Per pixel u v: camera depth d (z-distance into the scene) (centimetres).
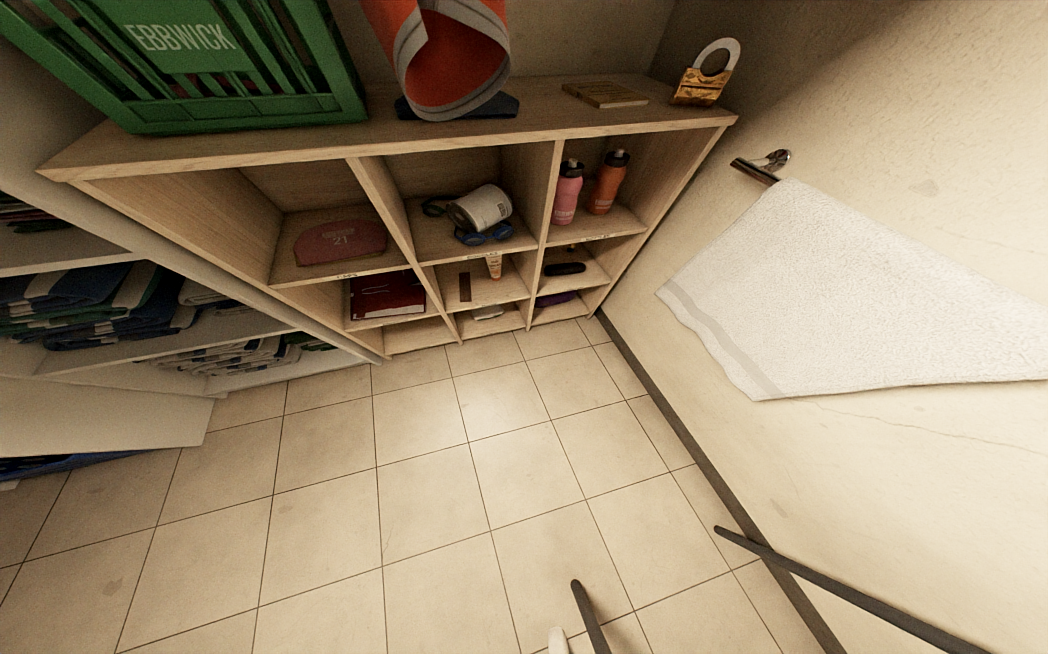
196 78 38.3
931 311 30.5
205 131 37.1
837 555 59.0
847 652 64.4
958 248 32.7
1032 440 32.2
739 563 80.6
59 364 65.1
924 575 46.0
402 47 29.1
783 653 70.2
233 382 101.2
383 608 73.5
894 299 32.8
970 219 31.3
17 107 32.7
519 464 95.0
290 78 44.5
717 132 49.1
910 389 40.4
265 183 65.2
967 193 31.0
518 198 70.7
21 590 74.1
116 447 75.7
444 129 39.8
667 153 59.8
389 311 87.1
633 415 106.1
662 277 81.9
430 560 79.5
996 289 26.8
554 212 68.6
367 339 98.8
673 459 97.0
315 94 35.6
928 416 39.5
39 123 34.1
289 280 58.3
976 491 37.6
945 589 44.0
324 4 38.4
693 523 86.1
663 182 63.4
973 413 35.6
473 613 73.3
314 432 99.9
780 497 67.9
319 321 74.8
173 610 72.4
